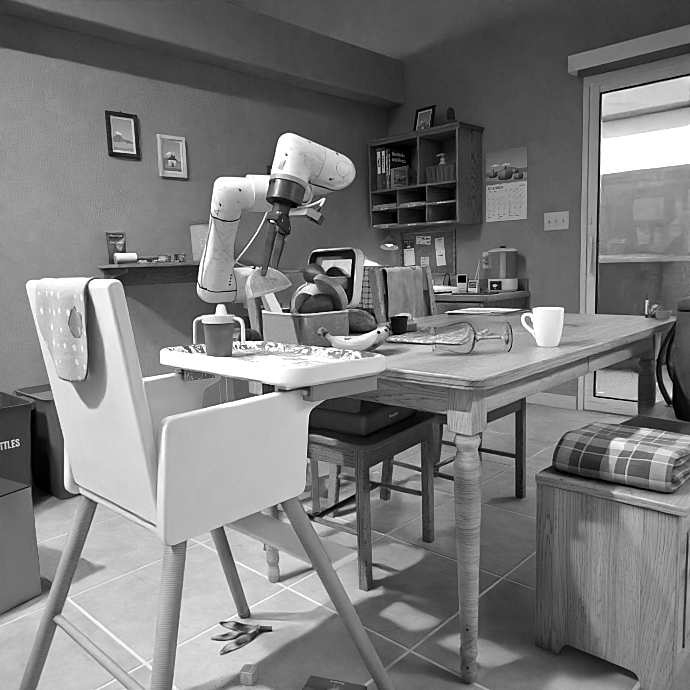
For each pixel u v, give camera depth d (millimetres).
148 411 1003
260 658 1561
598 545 1424
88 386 1087
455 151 4314
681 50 3302
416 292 2640
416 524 2318
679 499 1318
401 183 4476
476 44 4115
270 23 3617
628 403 3730
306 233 4160
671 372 2109
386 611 1750
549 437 3365
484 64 4093
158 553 2156
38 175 2898
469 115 4214
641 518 1349
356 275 1785
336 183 1733
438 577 1927
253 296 1615
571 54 3698
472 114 4198
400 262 4756
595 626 1453
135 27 3022
